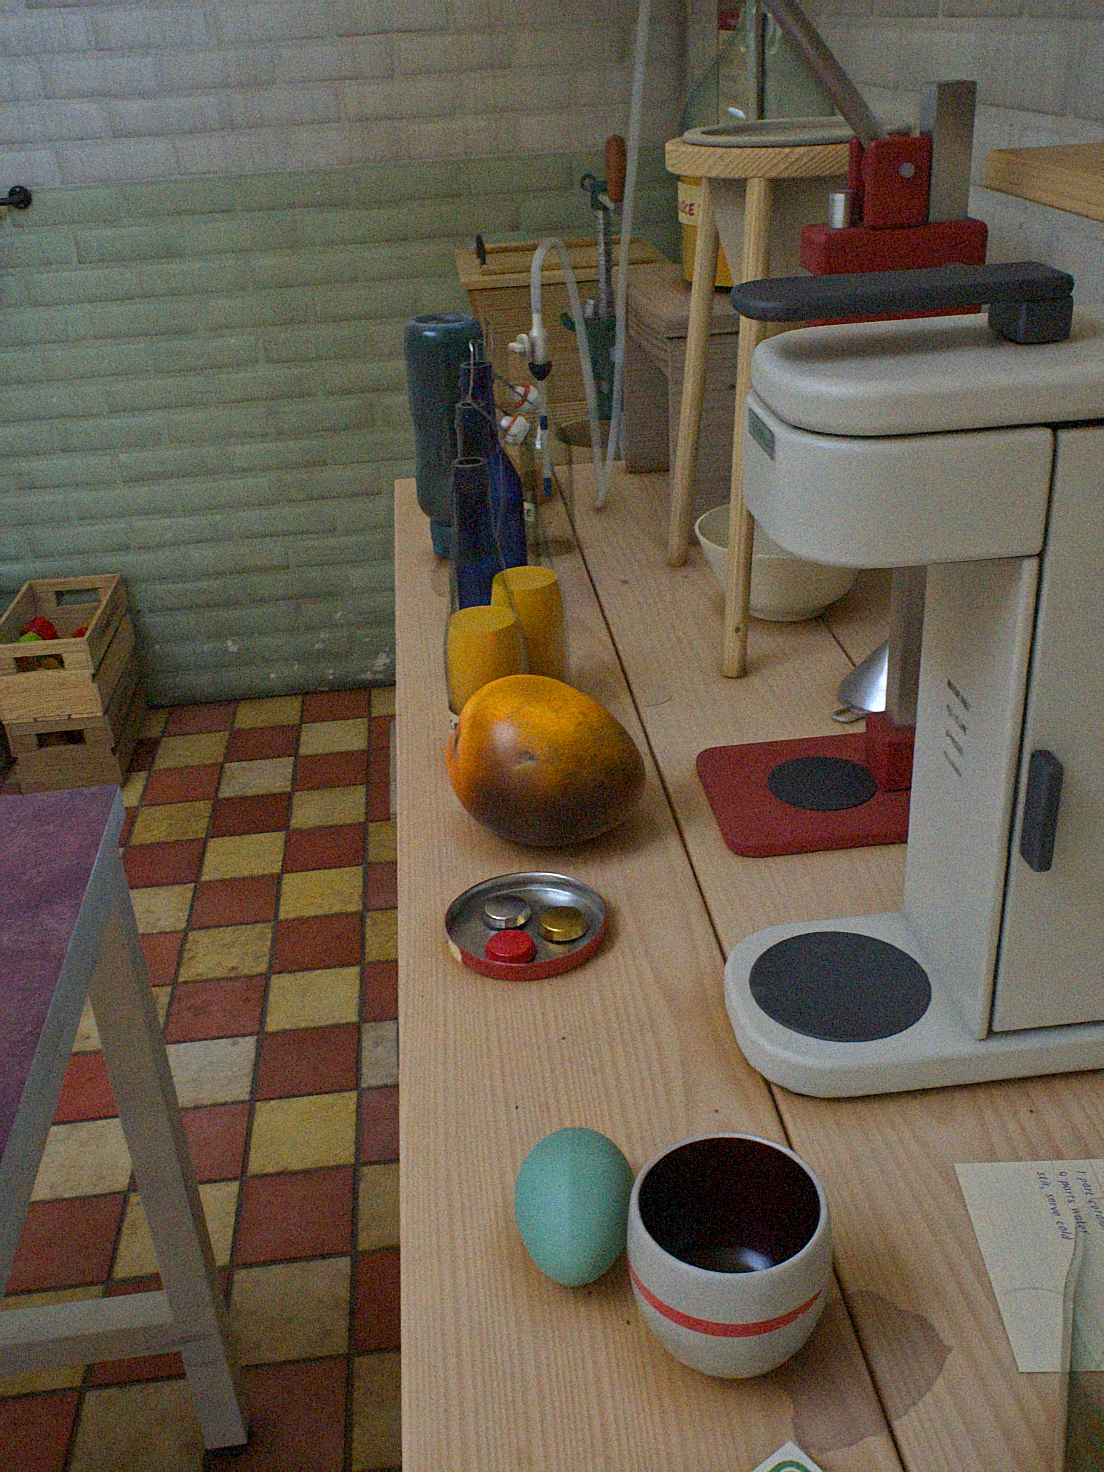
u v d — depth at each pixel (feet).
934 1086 2.524
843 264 2.824
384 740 10.066
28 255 9.214
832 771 3.511
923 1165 2.387
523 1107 2.566
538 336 4.797
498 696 3.233
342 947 7.861
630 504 5.578
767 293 2.039
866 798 3.386
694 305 4.423
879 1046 2.513
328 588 10.475
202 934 8.047
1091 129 3.846
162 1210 4.528
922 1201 2.317
